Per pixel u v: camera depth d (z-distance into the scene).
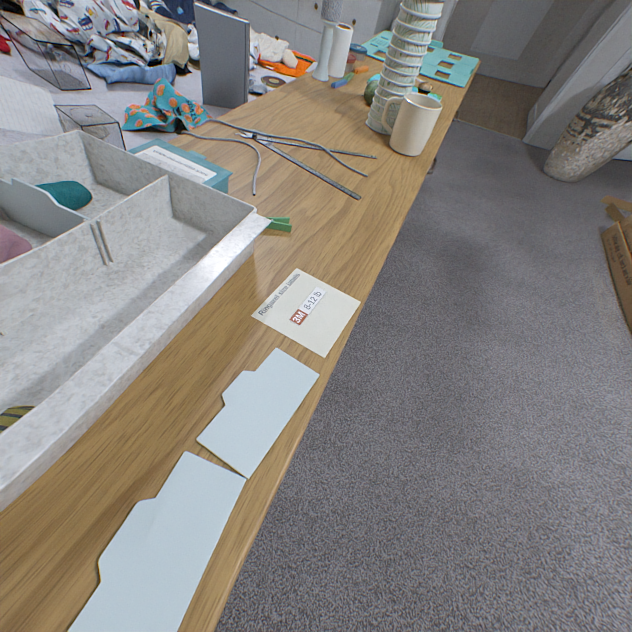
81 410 0.230
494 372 1.389
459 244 1.946
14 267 0.309
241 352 0.360
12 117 0.832
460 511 1.023
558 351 1.534
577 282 1.909
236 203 0.421
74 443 0.279
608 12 3.298
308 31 2.893
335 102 0.890
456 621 0.875
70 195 0.421
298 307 0.415
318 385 0.352
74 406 0.231
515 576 0.958
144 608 0.229
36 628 0.227
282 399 0.331
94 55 1.086
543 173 2.826
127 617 0.227
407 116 0.706
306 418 0.327
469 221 2.132
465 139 3.033
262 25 3.007
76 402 0.233
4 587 0.235
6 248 0.356
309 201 0.572
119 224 0.393
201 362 0.344
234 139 0.651
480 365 1.398
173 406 0.312
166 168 0.432
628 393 1.448
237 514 0.268
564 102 2.992
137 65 1.138
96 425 0.290
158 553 0.243
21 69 0.967
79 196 0.429
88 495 0.260
